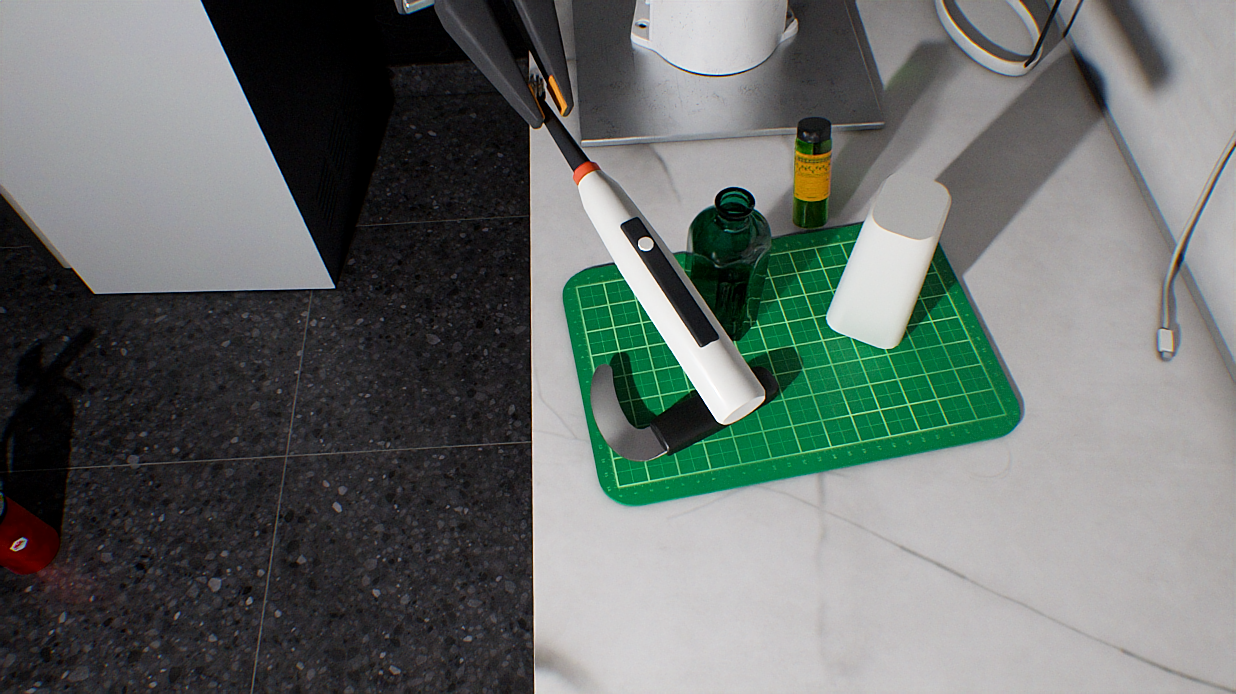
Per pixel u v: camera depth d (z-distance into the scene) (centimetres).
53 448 183.7
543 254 85.9
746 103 94.9
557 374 78.7
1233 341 77.0
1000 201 88.0
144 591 167.0
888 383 76.9
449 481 177.6
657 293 46.6
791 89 95.9
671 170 91.3
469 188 219.2
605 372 76.8
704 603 67.5
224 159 168.6
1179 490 71.3
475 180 220.5
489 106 234.5
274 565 169.2
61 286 206.3
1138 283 82.3
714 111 94.4
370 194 219.0
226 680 158.0
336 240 204.8
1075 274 83.0
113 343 197.4
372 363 192.8
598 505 72.0
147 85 153.4
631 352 79.2
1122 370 77.4
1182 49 81.2
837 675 64.5
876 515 70.9
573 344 79.8
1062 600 66.9
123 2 139.4
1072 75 97.4
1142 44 87.1
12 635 163.1
